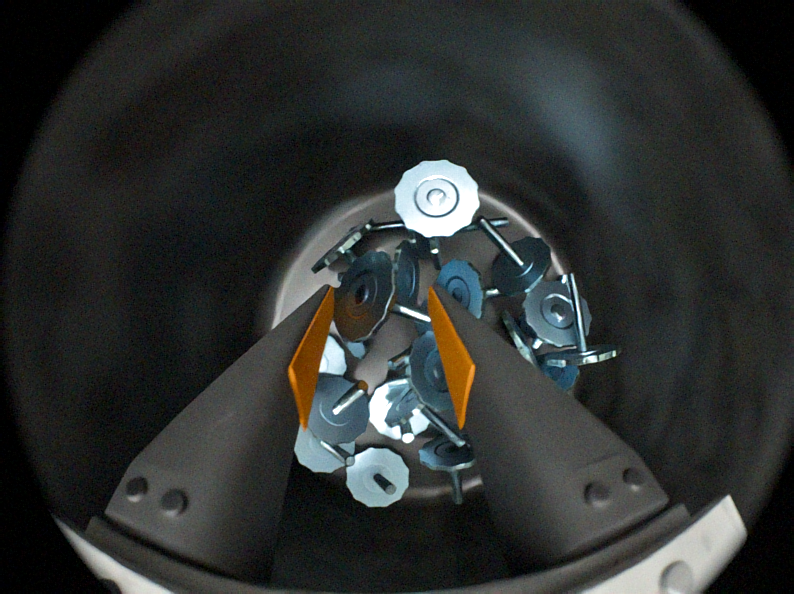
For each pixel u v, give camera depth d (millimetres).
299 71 68
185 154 63
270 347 72
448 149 138
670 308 109
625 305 139
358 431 145
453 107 107
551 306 138
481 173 155
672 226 94
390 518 149
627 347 140
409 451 170
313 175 125
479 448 63
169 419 82
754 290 61
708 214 74
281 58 60
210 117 61
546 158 123
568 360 112
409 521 149
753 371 61
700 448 79
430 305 128
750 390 61
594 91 76
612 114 80
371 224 129
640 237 114
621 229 122
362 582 98
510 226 173
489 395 62
